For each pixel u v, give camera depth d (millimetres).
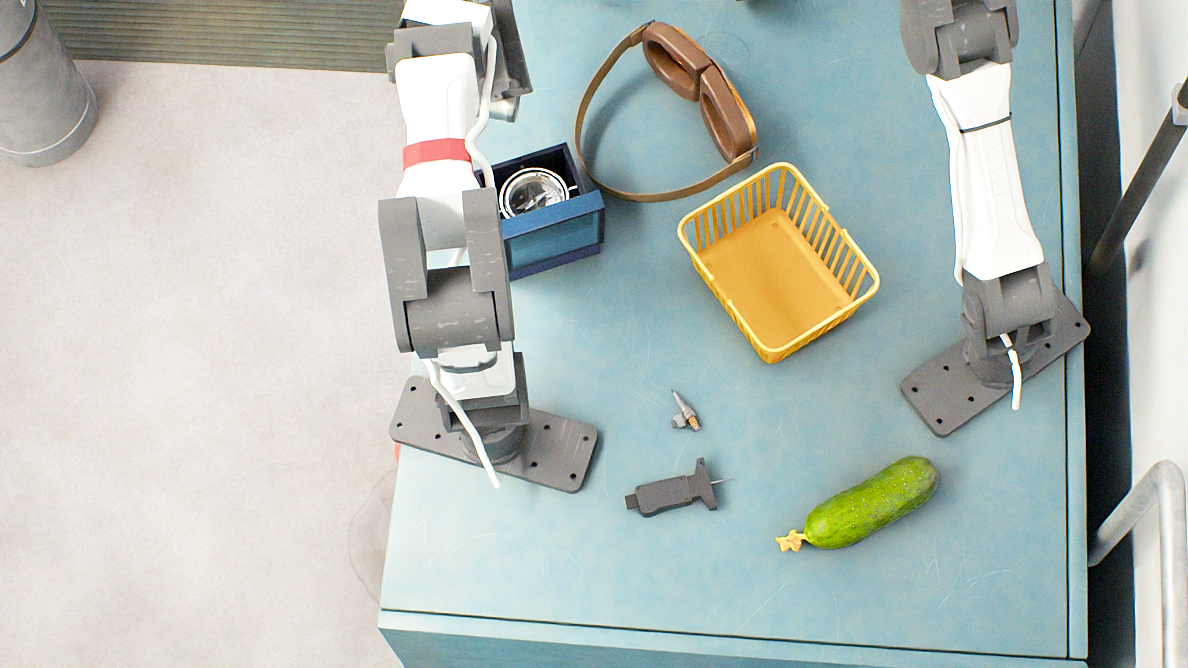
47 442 2757
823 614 1596
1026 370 1660
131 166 2946
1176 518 1400
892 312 1709
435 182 1288
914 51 1496
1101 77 1943
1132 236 1756
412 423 1672
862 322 1706
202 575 2663
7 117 2794
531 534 1636
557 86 1822
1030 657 1578
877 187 1763
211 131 2967
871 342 1698
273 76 3005
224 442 2746
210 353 2806
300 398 2771
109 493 2720
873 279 1724
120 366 2803
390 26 3029
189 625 2633
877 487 1593
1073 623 1583
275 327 2820
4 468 2742
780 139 1788
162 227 2899
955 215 1539
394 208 1266
